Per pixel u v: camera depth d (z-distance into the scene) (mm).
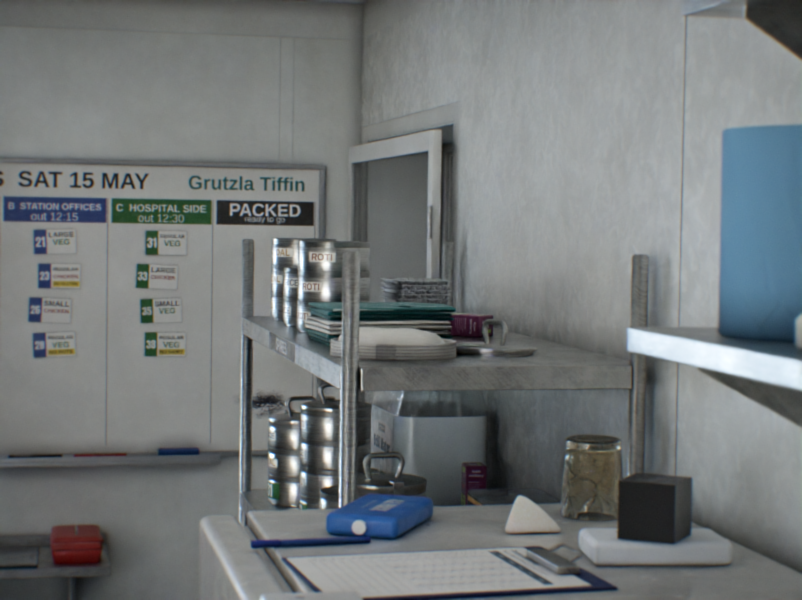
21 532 4417
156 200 4443
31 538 4413
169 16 4440
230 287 4498
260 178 4502
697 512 2240
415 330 2457
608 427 2587
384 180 4482
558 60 2844
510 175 3127
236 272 4500
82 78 4396
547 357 2480
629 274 2500
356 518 2034
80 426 4427
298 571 1818
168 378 4473
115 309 4433
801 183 1465
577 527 2125
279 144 4520
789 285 1473
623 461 2521
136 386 4455
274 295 3255
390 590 1728
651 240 2412
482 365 2326
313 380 4560
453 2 3560
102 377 4434
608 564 1888
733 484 2126
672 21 2337
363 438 2983
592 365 2354
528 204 3012
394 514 2041
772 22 1583
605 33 2611
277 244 3244
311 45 4526
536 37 2970
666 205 2355
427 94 3790
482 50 3327
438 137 3534
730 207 1529
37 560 4202
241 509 3388
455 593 1723
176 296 4467
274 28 4503
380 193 4481
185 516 4511
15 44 4354
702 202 2229
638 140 2466
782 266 1477
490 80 3268
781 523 1989
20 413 4391
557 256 2844
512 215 3112
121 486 4469
